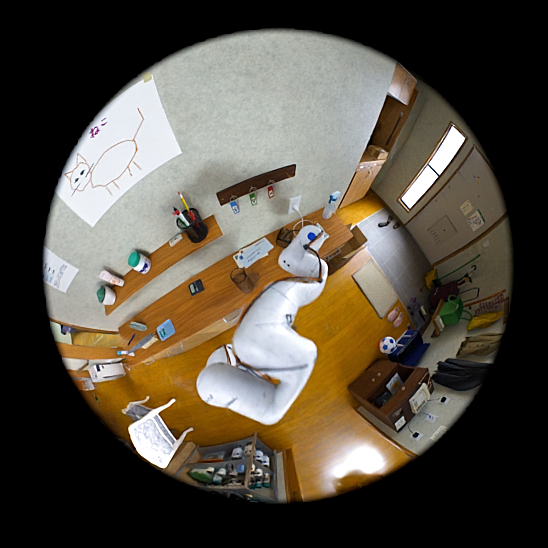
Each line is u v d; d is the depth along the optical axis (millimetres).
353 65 147
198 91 153
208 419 1053
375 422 738
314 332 1498
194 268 755
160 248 481
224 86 171
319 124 395
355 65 145
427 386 562
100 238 254
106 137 88
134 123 122
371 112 381
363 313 1572
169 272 641
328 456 833
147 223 370
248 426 1064
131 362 566
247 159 415
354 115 387
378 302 1609
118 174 187
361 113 381
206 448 782
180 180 341
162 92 103
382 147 1315
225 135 303
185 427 943
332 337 1478
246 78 170
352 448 856
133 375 1105
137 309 669
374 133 1262
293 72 182
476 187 543
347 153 609
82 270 236
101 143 88
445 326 1068
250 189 505
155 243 456
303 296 314
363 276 1725
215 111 225
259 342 201
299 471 713
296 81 214
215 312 741
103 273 315
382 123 1058
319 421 1100
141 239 395
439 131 597
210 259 782
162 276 626
